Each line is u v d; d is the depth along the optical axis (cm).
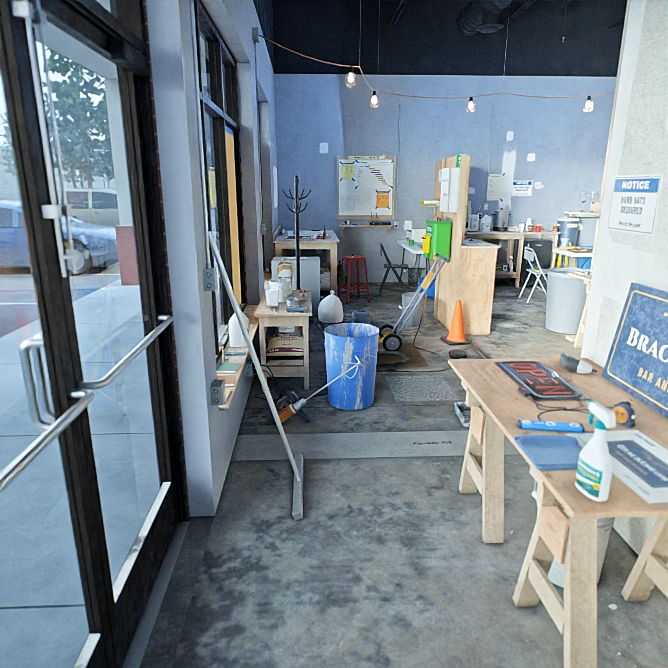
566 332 592.7
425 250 604.6
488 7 620.3
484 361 266.1
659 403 205.1
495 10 622.0
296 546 242.1
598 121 853.5
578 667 165.8
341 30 799.9
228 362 352.9
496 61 821.7
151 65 206.9
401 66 817.6
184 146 215.7
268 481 295.5
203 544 243.5
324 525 257.2
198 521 260.2
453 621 200.4
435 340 566.8
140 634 194.1
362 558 234.3
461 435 349.6
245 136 481.4
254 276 517.6
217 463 274.4
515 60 822.6
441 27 804.9
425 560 233.1
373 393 399.7
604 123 854.8
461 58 818.3
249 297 523.2
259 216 532.6
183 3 209.9
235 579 221.8
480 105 838.6
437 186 852.0
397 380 449.7
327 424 366.4
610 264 253.3
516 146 858.6
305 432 354.5
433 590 215.8
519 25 809.0
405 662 183.1
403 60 815.4
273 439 344.1
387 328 555.0
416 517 263.4
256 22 525.1
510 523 258.7
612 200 250.6
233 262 465.6
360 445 336.1
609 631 195.9
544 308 716.1
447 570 227.0
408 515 265.0
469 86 830.1
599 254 262.7
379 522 259.5
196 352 240.4
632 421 192.4
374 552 238.2
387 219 881.9
